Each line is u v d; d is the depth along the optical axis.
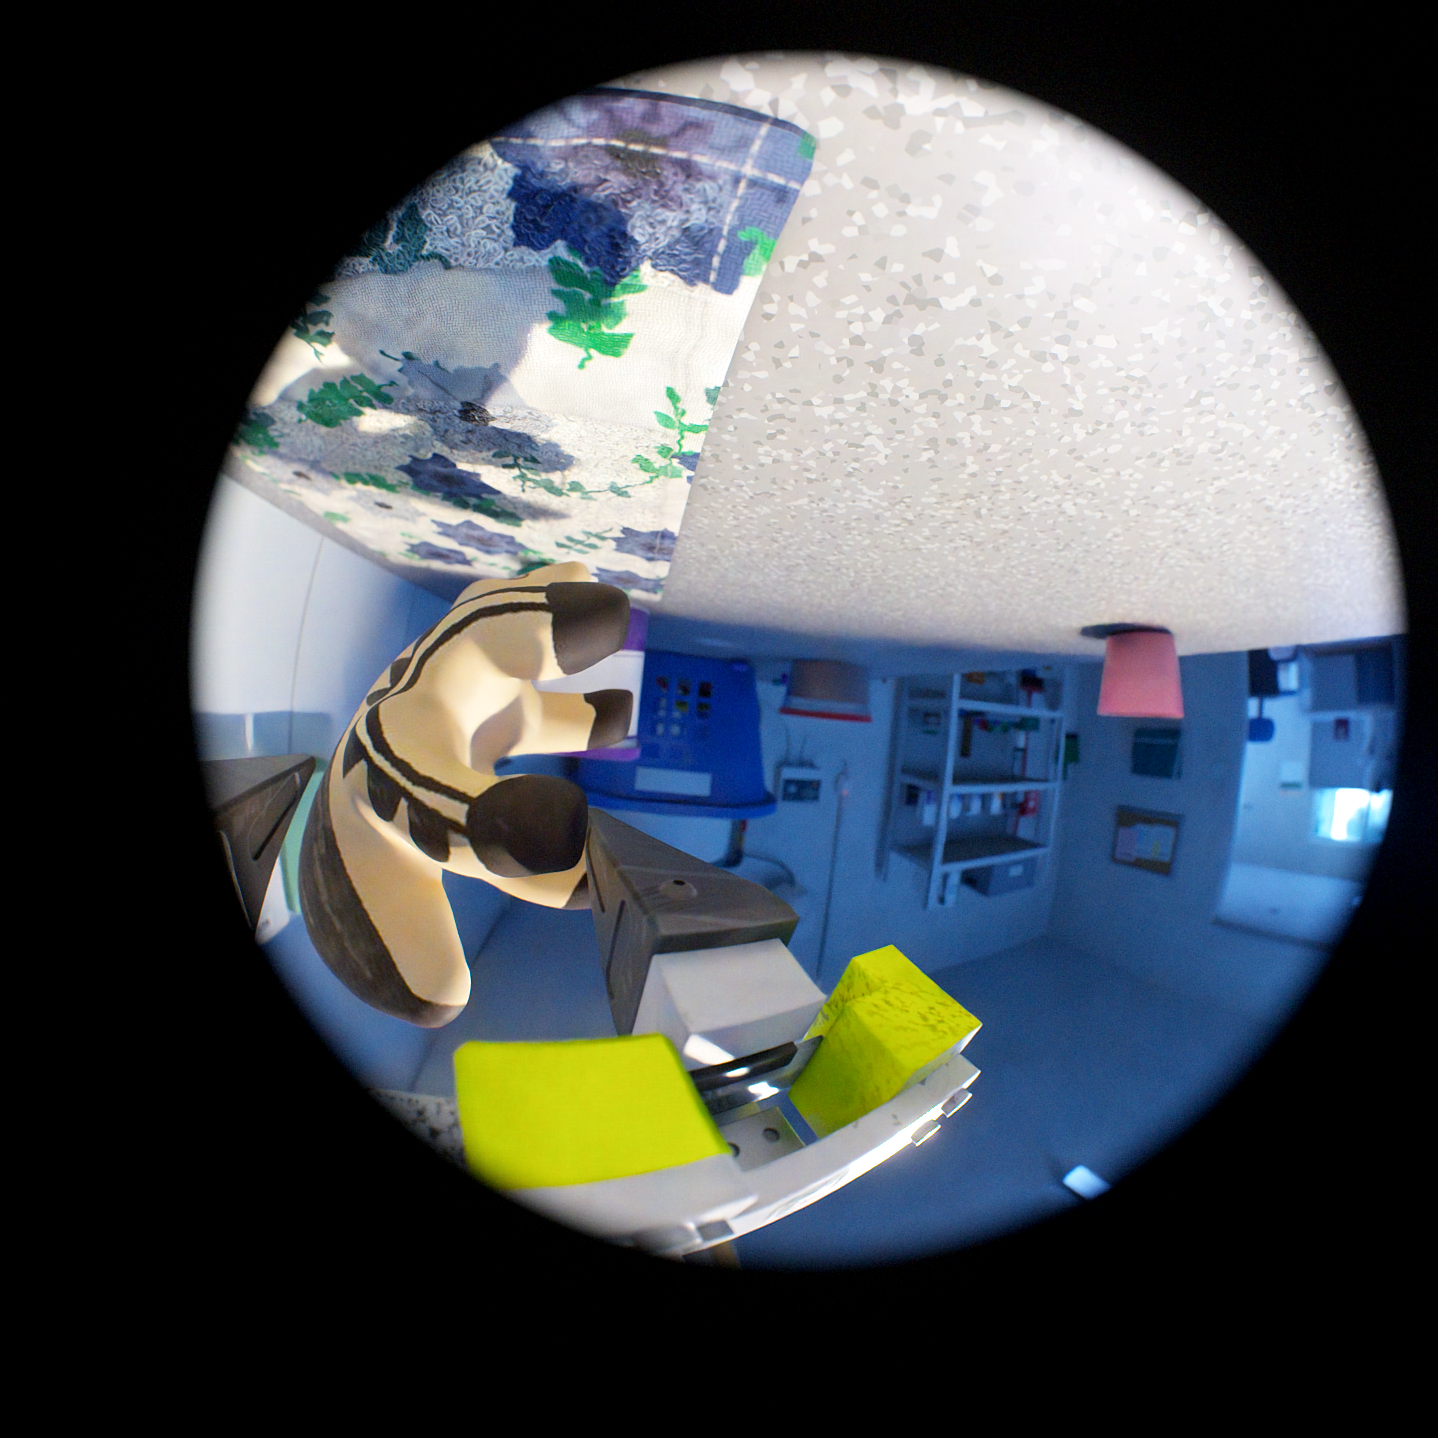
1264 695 2.483
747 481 0.123
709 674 0.651
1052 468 0.093
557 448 0.099
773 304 0.058
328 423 0.067
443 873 0.403
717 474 0.120
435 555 0.197
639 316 0.057
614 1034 0.411
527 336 0.058
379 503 0.124
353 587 0.209
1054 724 2.651
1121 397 0.062
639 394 0.078
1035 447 0.086
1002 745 2.444
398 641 0.286
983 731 2.390
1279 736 3.182
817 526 0.151
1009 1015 1.661
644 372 0.072
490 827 0.061
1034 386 0.067
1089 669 2.718
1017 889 1.906
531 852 0.064
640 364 0.069
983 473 0.102
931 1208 0.600
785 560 0.190
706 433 0.099
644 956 0.052
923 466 0.104
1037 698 2.594
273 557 0.122
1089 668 2.719
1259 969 1.091
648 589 0.250
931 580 0.194
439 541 0.174
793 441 0.100
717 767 0.620
